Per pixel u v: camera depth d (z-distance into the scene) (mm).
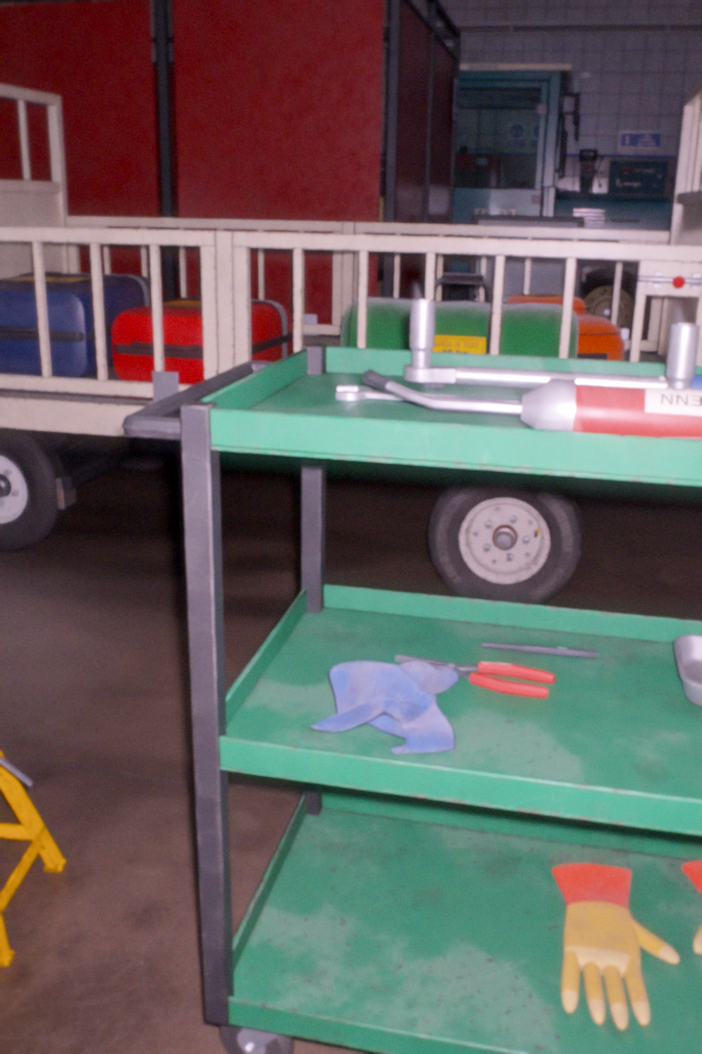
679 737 1086
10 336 2755
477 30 9792
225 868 1060
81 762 1878
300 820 1475
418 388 1212
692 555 3084
